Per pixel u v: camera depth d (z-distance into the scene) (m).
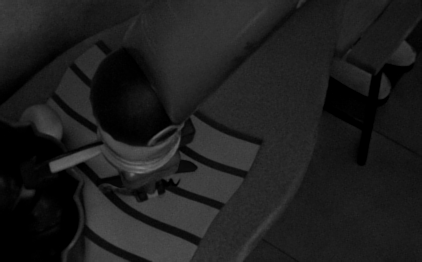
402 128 1.949
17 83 1.187
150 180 0.630
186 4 0.409
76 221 0.727
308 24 0.968
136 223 0.794
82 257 0.718
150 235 0.784
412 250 1.720
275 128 0.864
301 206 1.820
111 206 0.810
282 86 0.903
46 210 0.798
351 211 1.801
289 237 1.768
